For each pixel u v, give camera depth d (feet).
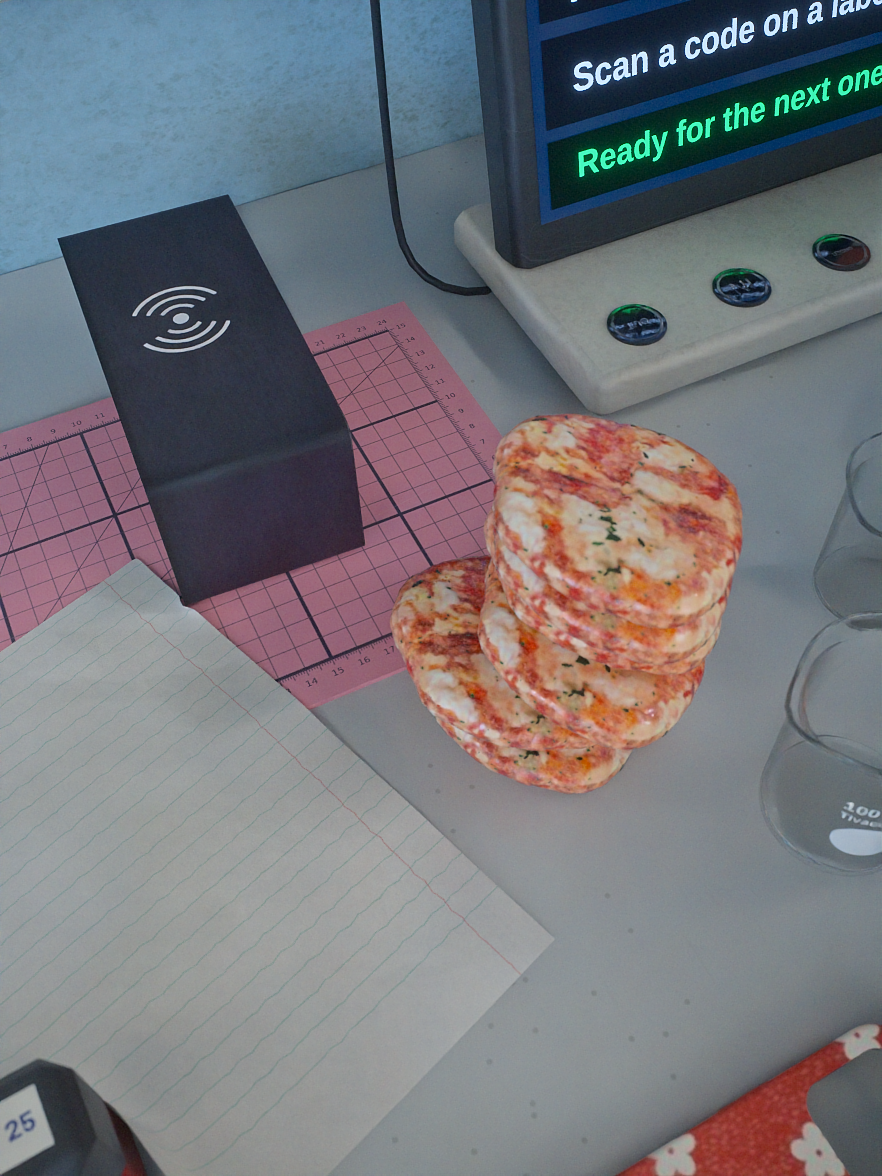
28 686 1.326
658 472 1.123
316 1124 1.048
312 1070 1.076
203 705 1.307
